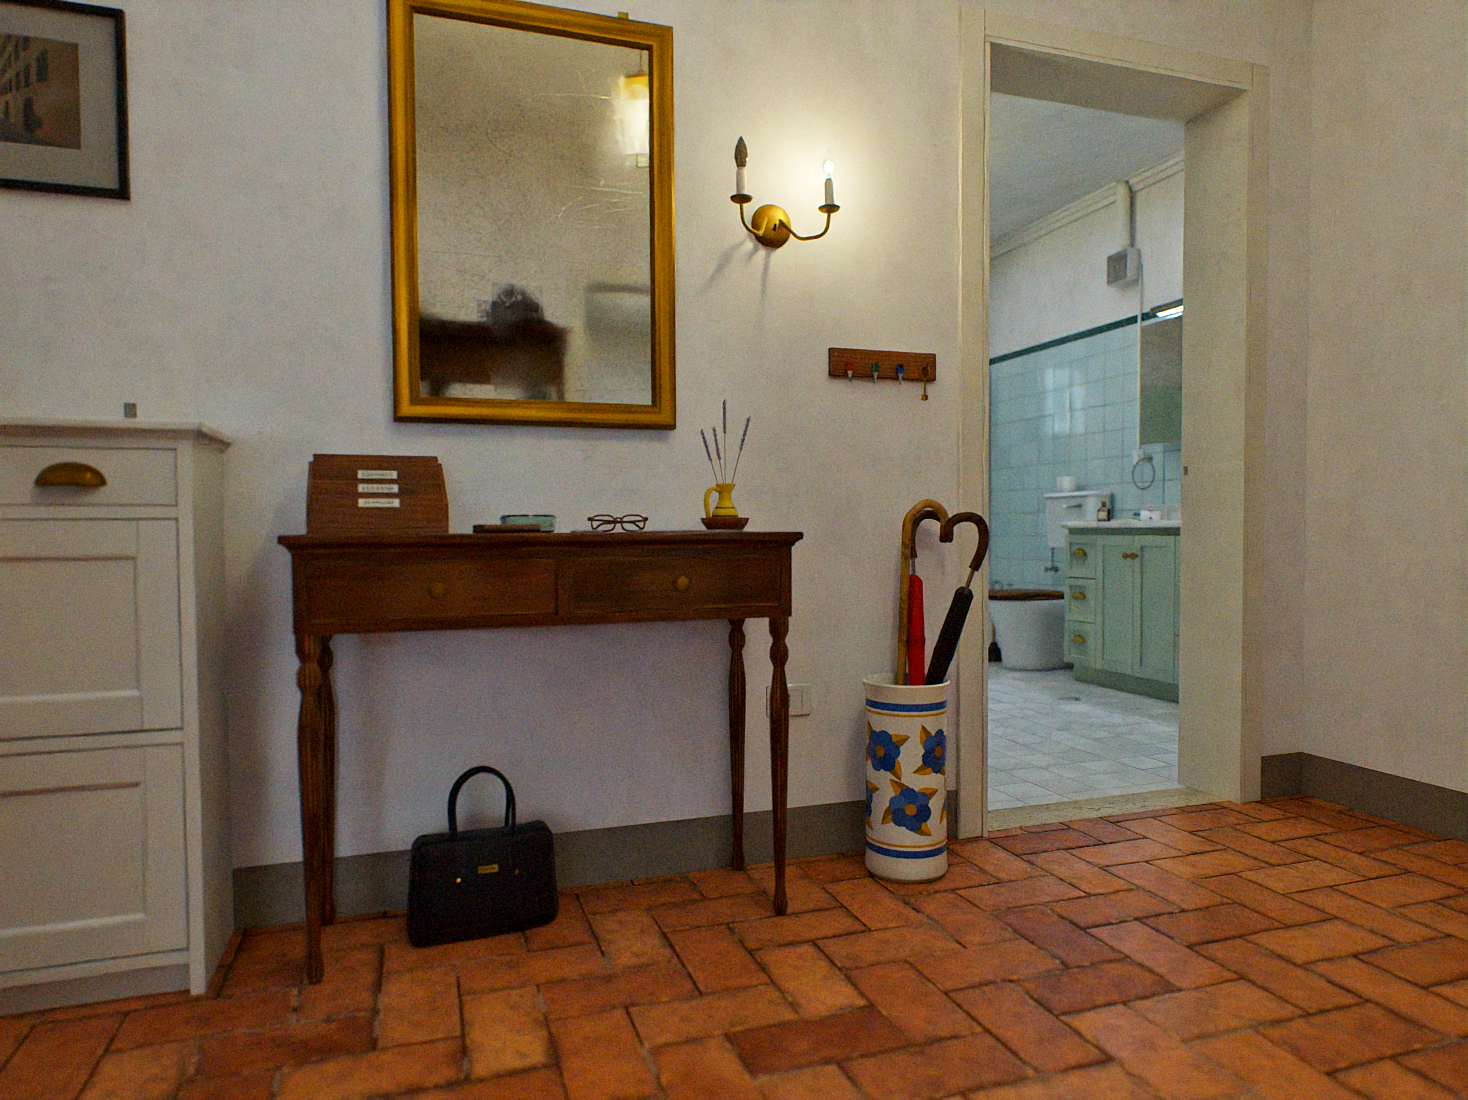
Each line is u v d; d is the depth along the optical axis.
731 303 2.254
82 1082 1.413
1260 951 1.824
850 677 2.386
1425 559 2.524
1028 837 2.502
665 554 1.889
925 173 2.411
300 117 1.942
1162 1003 1.627
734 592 1.940
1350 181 2.708
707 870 2.275
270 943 1.886
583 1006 1.630
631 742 2.208
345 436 1.988
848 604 2.378
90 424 1.581
